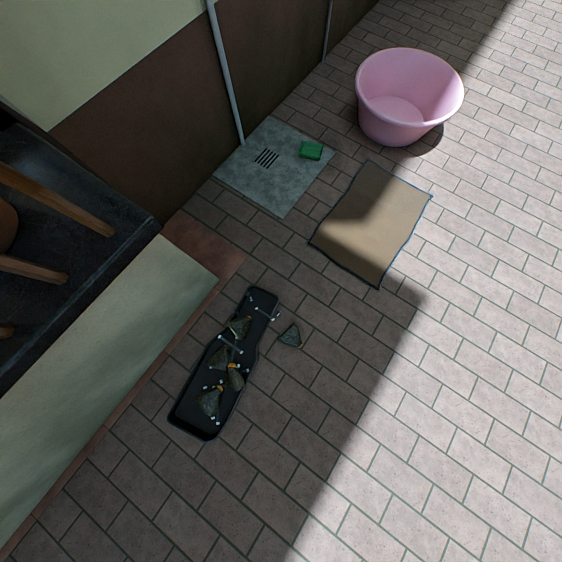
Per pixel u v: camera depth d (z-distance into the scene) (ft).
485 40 3.860
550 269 2.693
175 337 2.429
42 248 1.094
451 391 2.307
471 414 2.250
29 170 1.221
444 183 3.025
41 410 1.384
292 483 2.075
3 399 1.120
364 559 1.930
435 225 2.845
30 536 1.950
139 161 2.084
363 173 3.017
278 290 2.587
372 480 2.088
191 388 2.282
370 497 2.052
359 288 2.604
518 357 2.407
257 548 1.943
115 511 2.005
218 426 2.190
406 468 2.117
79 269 1.066
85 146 1.677
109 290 1.295
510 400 2.289
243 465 2.111
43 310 1.010
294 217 2.856
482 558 1.940
